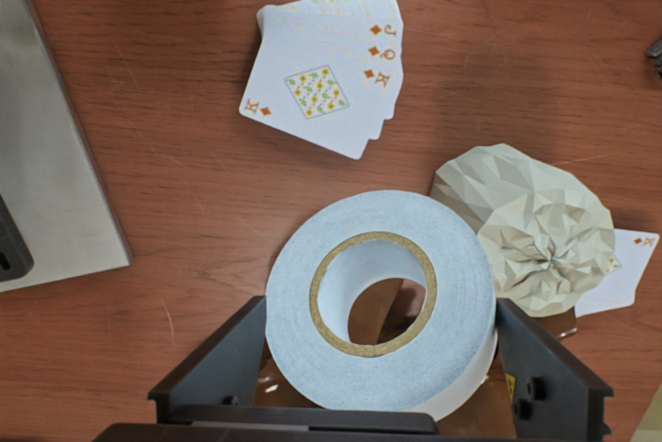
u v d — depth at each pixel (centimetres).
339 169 34.7
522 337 13.1
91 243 34.3
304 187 35.0
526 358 12.7
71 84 31.0
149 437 7.8
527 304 28.6
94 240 34.2
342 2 29.6
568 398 9.9
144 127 32.4
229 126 32.8
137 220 35.0
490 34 31.8
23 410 41.0
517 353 13.6
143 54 30.6
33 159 31.6
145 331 38.8
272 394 41.8
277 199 35.2
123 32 30.0
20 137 31.0
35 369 39.4
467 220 28.8
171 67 31.1
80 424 42.0
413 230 16.8
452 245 16.0
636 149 35.8
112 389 40.8
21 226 33.4
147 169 33.6
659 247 39.4
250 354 14.8
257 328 15.6
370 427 8.7
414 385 14.1
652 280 40.7
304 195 35.2
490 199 27.9
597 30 32.2
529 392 11.6
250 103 30.6
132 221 35.0
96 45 30.2
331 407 14.6
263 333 16.4
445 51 32.0
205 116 32.5
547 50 32.5
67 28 29.7
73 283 36.6
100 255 34.7
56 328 38.0
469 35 31.7
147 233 35.4
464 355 14.1
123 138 32.6
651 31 32.5
